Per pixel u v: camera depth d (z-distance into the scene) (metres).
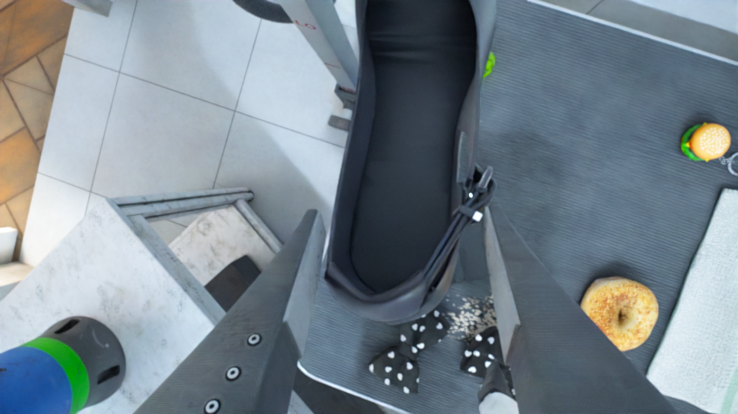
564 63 0.489
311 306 0.119
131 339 0.632
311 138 1.156
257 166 1.182
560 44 0.487
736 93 0.471
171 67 1.180
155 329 0.626
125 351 0.636
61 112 1.233
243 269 0.985
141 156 1.219
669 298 0.503
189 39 1.166
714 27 0.565
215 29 1.154
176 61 1.177
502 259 0.106
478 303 0.531
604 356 0.080
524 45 0.492
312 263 0.122
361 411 0.966
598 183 0.499
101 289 0.629
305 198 1.176
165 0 1.162
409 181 0.195
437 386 0.548
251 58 1.151
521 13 0.488
